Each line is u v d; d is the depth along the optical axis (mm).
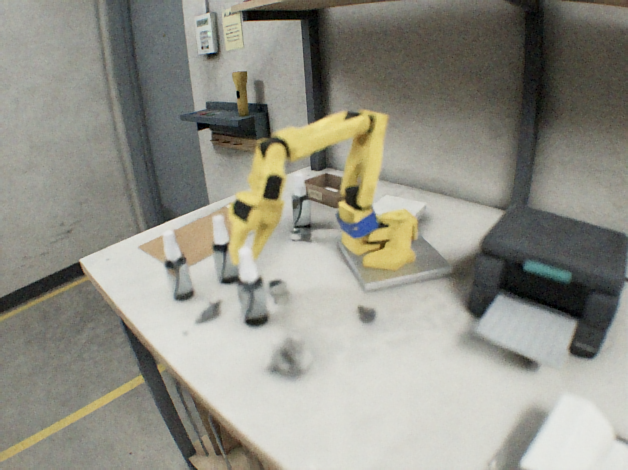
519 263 444
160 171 2427
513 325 418
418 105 894
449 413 380
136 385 1553
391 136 984
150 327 548
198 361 482
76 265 2388
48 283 2257
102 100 2234
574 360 413
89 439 1269
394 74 905
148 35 1956
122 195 2529
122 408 1430
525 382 399
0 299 2015
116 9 1977
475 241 713
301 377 451
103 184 2404
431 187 956
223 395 429
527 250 433
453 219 804
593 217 685
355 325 531
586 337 399
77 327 1922
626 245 416
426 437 356
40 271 2201
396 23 843
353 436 369
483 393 397
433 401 398
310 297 598
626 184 611
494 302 462
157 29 1867
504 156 790
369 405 404
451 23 751
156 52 1954
